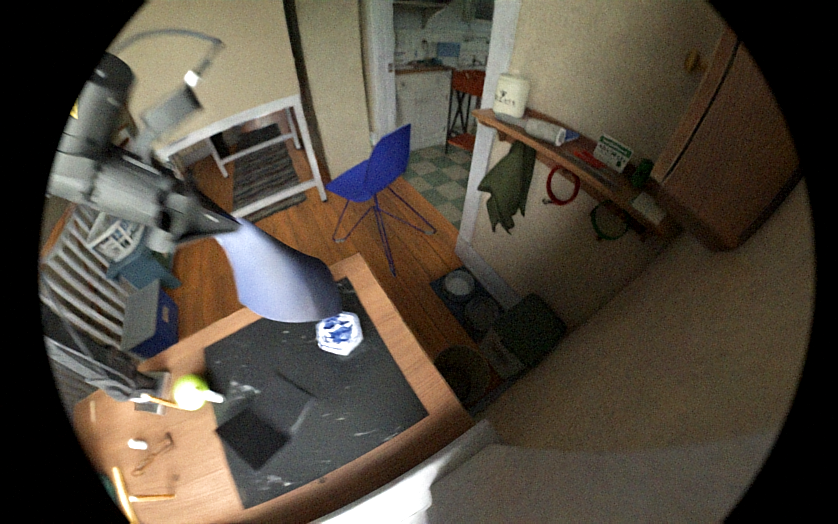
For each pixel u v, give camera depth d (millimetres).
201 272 1451
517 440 253
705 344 100
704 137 123
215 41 114
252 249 252
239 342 414
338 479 295
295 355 411
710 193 138
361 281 518
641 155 494
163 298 1112
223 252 1571
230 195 2015
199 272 1449
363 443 332
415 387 393
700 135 126
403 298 1409
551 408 275
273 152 2522
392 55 1368
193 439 289
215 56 781
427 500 219
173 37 568
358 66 1478
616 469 66
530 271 1108
